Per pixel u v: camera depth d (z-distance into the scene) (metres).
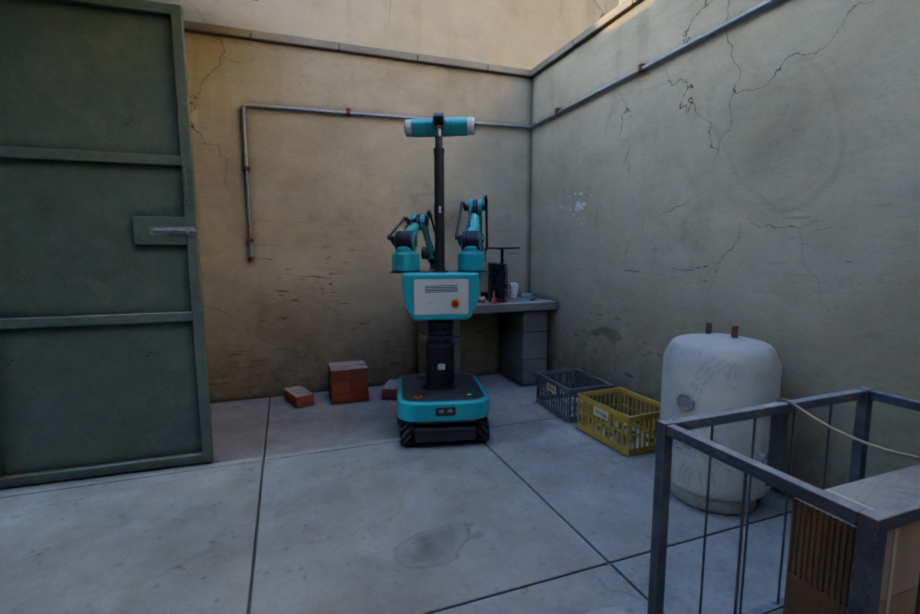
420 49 3.372
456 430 2.297
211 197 2.889
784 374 1.823
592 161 2.889
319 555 1.499
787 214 1.786
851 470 1.245
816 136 1.678
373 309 3.310
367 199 3.212
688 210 2.221
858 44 1.546
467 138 3.408
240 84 2.876
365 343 3.317
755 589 1.338
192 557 1.492
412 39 3.345
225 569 1.435
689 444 0.921
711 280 2.118
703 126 2.123
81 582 1.381
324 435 2.478
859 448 1.225
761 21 1.850
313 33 3.121
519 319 3.341
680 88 2.235
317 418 2.730
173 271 2.049
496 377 3.592
